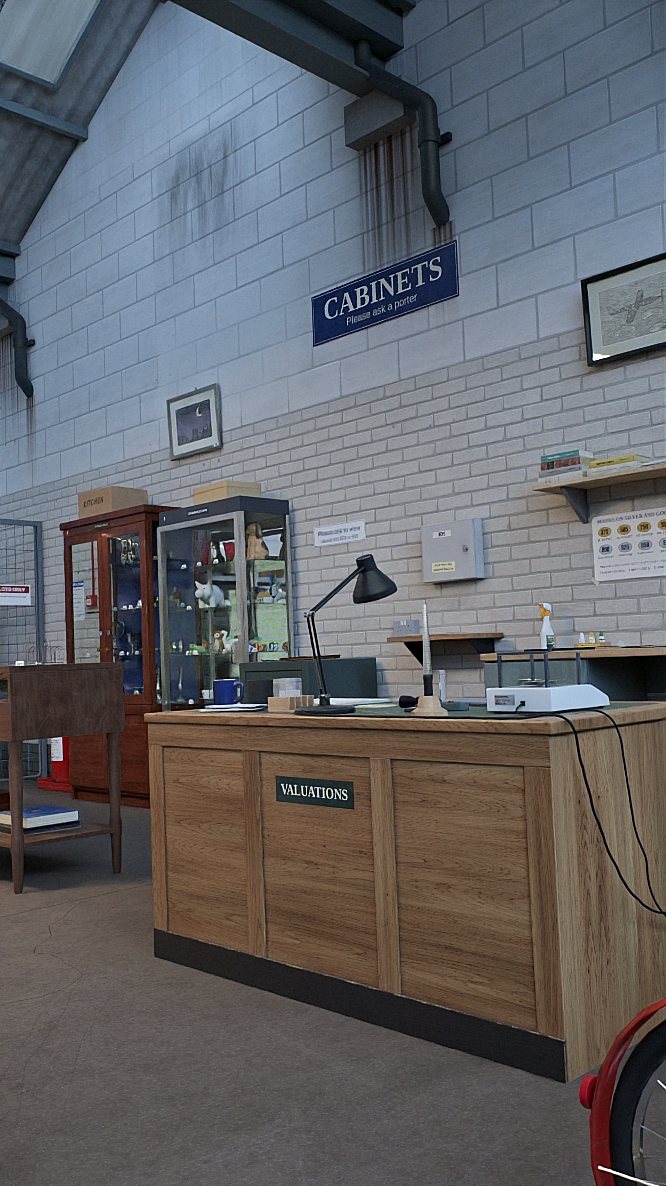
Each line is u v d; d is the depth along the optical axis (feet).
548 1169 5.949
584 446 15.737
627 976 7.741
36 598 27.124
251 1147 6.363
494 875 7.580
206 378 22.460
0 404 29.224
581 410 15.781
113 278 25.149
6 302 28.283
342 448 19.456
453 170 17.628
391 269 18.596
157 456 23.733
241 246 21.661
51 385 27.209
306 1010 8.789
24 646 28.058
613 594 15.346
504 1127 6.493
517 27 16.714
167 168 23.598
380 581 9.767
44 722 14.162
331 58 17.464
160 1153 6.333
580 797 7.464
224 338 22.027
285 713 9.596
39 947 11.107
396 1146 6.301
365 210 19.099
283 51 17.207
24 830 14.508
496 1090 7.043
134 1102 7.085
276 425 20.808
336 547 19.530
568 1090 6.996
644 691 14.866
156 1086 7.337
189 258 22.955
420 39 18.199
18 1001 9.334
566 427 15.972
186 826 10.255
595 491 15.583
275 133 20.932
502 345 16.849
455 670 17.451
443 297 17.726
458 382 17.488
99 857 16.167
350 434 19.312
